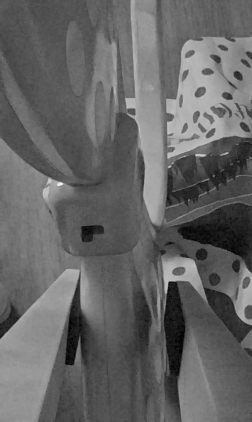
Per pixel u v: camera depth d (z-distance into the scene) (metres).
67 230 0.148
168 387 0.551
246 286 0.529
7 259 0.582
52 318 0.140
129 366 0.155
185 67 0.580
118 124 0.157
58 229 0.150
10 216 0.592
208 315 0.154
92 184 0.143
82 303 0.157
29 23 0.085
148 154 0.267
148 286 0.176
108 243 0.150
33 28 0.086
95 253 0.152
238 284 0.554
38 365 0.115
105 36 0.130
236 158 0.505
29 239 0.586
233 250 0.563
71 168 0.120
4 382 0.106
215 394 0.111
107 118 0.134
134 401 0.156
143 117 0.274
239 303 0.536
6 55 0.086
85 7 0.113
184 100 0.561
